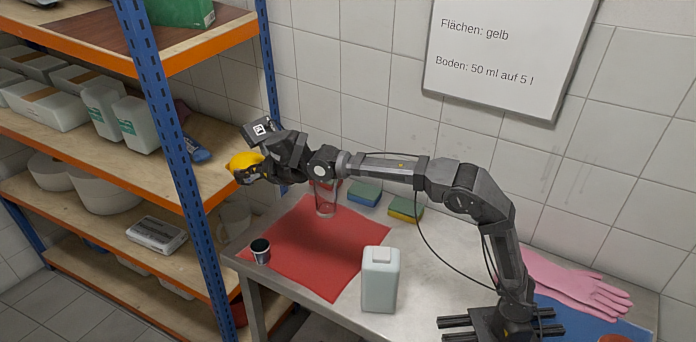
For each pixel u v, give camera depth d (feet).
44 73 5.551
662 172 3.191
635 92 2.992
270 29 4.196
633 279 3.776
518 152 3.630
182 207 4.148
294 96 4.519
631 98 3.022
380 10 3.541
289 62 4.302
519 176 3.749
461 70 3.425
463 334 3.307
